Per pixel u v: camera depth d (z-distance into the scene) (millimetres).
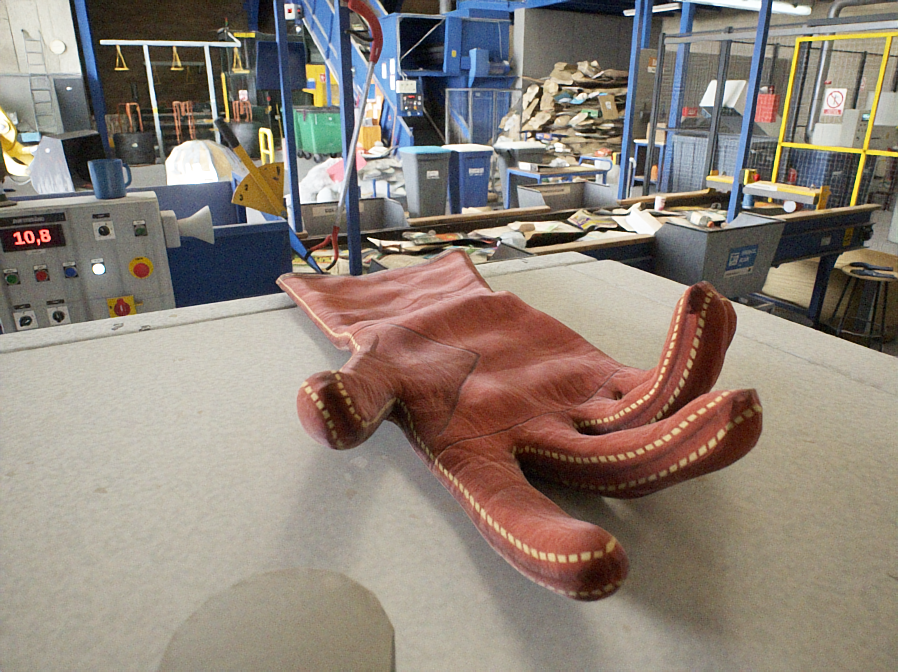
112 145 16367
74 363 310
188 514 199
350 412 172
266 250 2035
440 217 3332
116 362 311
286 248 2106
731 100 7181
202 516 198
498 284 439
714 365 185
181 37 18923
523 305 310
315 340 340
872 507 201
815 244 3696
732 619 158
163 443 239
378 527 193
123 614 159
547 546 148
